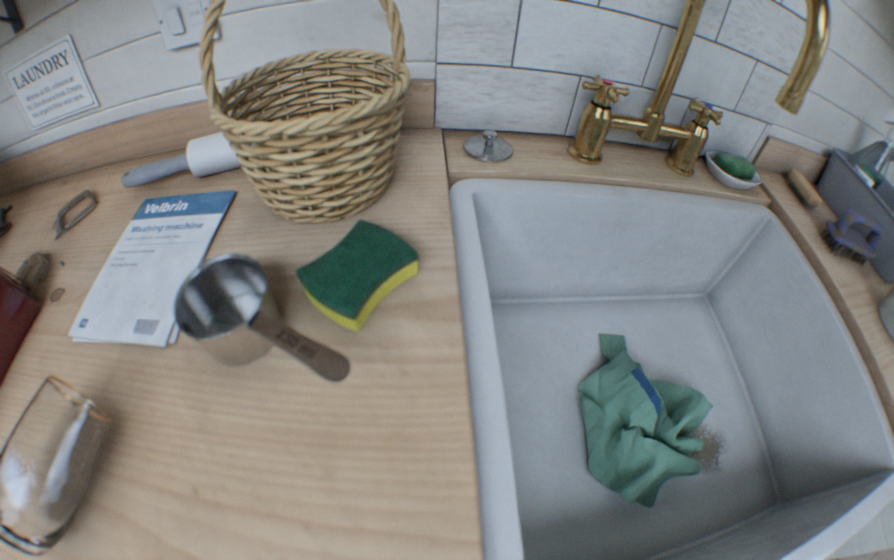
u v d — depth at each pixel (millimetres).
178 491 199
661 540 379
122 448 210
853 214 342
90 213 377
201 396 246
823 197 494
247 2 329
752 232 499
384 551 193
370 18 371
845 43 296
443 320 299
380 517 206
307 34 378
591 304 621
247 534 190
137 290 296
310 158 284
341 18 367
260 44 378
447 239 354
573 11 353
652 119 420
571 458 460
